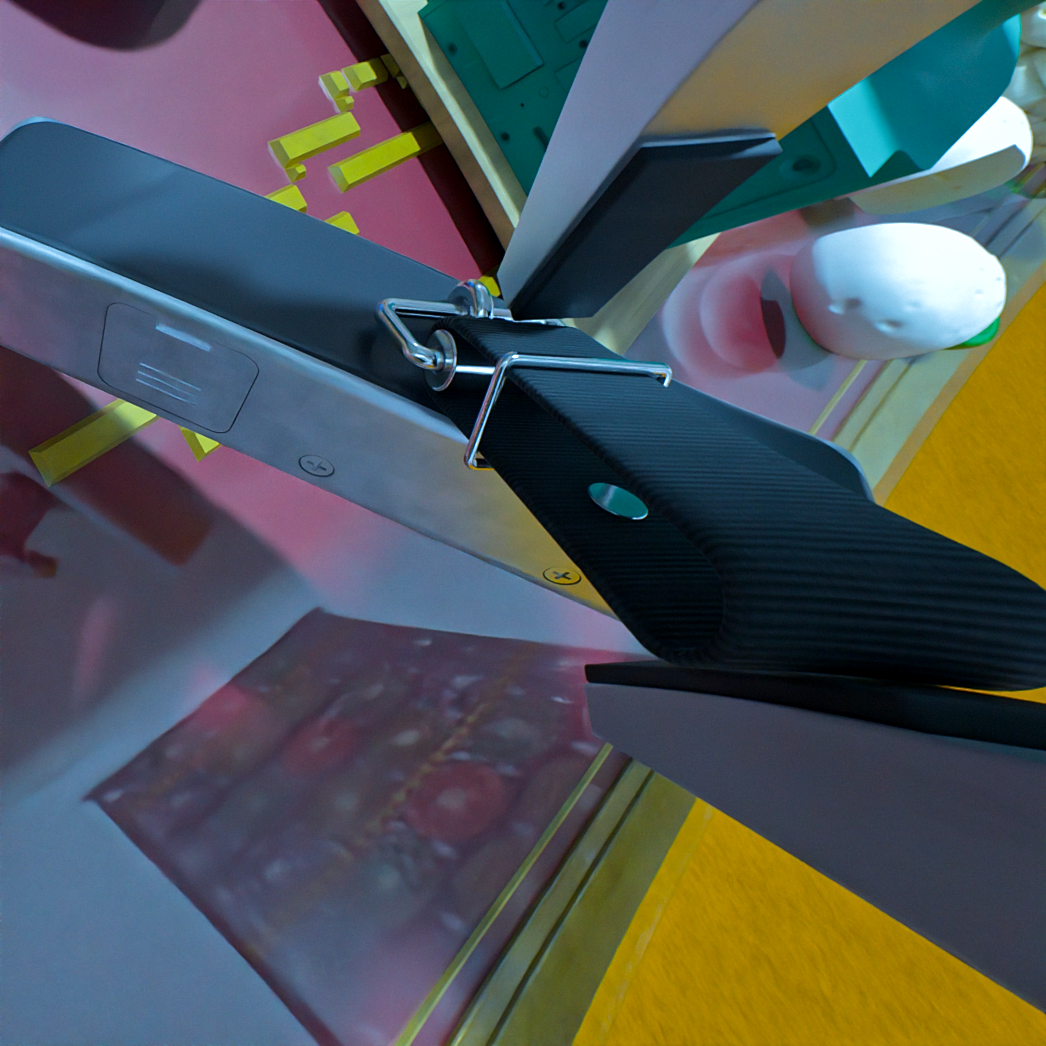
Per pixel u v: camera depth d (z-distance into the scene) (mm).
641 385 65
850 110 147
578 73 60
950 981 492
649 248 65
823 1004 443
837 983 452
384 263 98
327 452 100
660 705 53
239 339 91
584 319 213
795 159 152
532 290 76
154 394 109
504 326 77
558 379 64
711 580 52
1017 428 741
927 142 157
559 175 66
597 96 58
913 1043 463
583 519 59
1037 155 386
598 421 57
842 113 145
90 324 103
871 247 275
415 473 94
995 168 311
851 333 280
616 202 59
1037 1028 509
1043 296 839
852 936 469
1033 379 781
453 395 81
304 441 101
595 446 53
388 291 95
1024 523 696
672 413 59
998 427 728
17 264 99
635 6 51
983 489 687
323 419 95
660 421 57
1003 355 771
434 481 93
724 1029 408
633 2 52
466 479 90
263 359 91
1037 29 327
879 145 148
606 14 55
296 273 96
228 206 102
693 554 55
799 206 170
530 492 63
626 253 66
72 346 109
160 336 97
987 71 175
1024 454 732
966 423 708
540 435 73
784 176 154
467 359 76
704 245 256
